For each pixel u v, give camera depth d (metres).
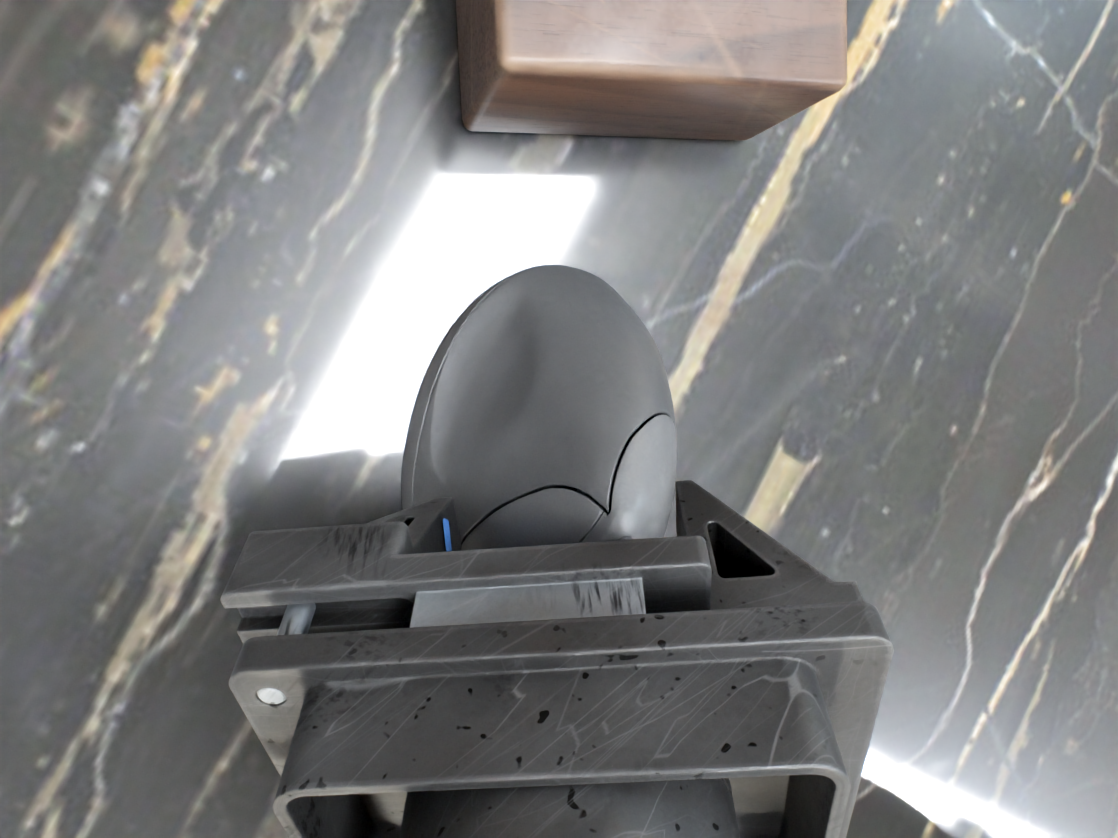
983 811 0.289
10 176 0.189
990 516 0.280
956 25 0.260
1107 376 0.290
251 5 0.201
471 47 0.196
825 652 0.120
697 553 0.135
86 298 0.196
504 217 0.223
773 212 0.246
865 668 0.123
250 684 0.127
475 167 0.220
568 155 0.227
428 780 0.111
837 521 0.262
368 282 0.214
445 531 0.183
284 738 0.136
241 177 0.203
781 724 0.112
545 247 0.227
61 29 0.190
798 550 0.259
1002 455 0.279
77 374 0.196
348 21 0.207
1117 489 0.295
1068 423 0.286
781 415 0.253
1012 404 0.278
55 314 0.194
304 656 0.126
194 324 0.203
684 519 0.180
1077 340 0.284
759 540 0.171
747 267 0.245
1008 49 0.266
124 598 0.203
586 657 0.122
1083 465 0.290
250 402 0.208
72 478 0.198
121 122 0.195
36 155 0.190
